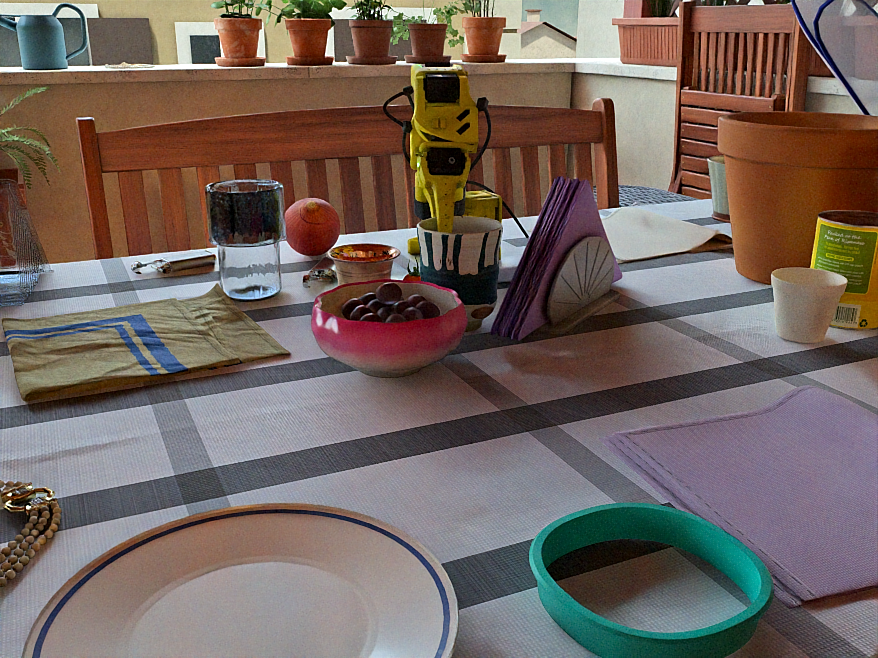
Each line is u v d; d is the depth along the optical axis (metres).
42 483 0.547
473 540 0.488
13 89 2.432
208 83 2.645
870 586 0.445
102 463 0.572
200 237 2.780
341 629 0.406
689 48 2.552
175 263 1.002
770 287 0.960
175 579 0.441
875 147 0.861
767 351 0.771
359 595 0.430
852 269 0.808
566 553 0.475
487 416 0.642
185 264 1.010
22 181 2.180
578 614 0.395
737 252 0.998
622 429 0.622
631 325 0.837
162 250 2.742
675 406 0.660
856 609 0.431
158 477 0.555
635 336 0.808
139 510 0.517
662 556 0.474
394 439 0.606
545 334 0.813
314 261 1.058
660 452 0.582
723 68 2.449
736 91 2.420
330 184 2.908
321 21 2.769
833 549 0.474
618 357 0.757
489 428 0.623
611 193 2.005
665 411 0.651
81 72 2.472
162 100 2.605
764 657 0.398
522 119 1.903
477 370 0.728
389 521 0.506
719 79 2.470
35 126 2.483
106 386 0.687
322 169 1.736
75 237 2.621
